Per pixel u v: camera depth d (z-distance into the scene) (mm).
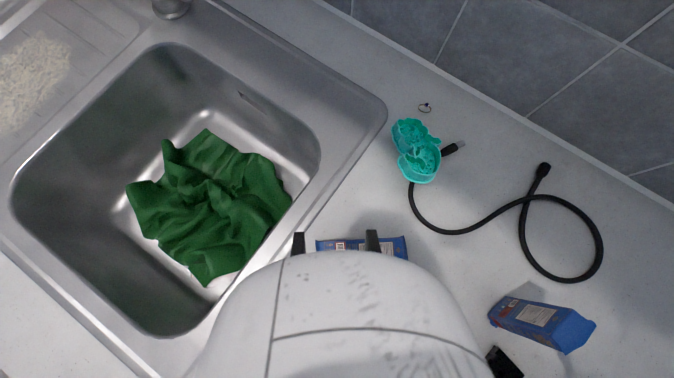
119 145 502
